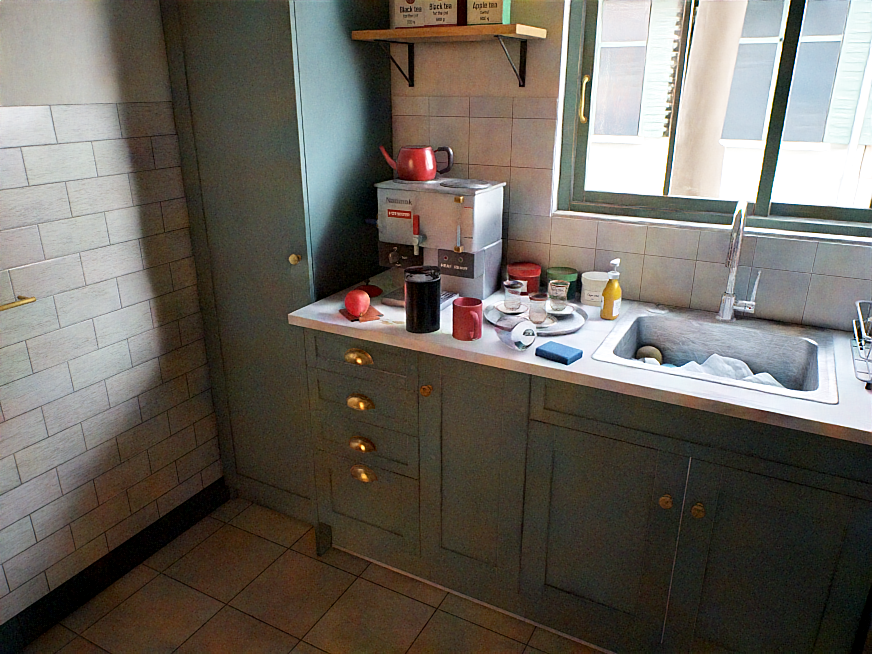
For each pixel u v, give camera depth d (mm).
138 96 1940
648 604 1692
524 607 1983
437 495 1922
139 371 2105
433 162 2005
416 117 2202
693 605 1630
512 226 2160
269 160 1942
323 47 1880
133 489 2162
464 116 2120
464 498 1887
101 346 1969
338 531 2283
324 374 1988
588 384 1533
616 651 1870
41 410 1835
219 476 2513
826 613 1474
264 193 1991
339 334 1908
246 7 1811
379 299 2058
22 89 1650
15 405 1767
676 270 1953
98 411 1997
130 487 2150
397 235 2026
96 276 1916
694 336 1874
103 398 2005
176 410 2269
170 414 2248
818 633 1498
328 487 2139
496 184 1984
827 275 1768
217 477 2504
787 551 1480
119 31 1853
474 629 1969
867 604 1475
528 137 2041
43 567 1920
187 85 1998
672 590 1645
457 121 2137
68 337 1870
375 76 2129
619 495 1641
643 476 1593
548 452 1692
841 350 1662
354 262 2199
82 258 1868
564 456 1682
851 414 1341
